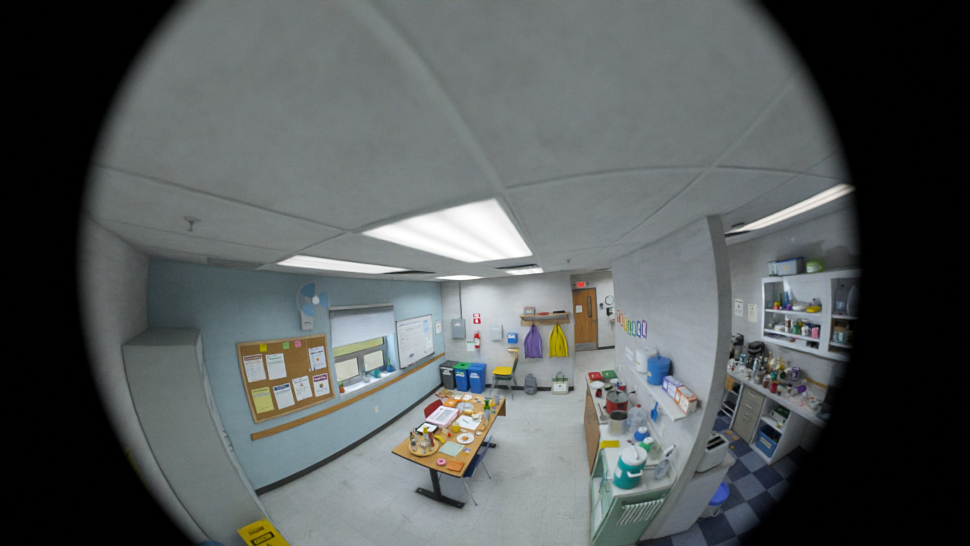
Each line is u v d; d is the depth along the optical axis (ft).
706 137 0.635
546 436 7.557
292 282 6.146
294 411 4.850
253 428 3.156
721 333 1.678
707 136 0.623
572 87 0.641
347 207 1.728
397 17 0.337
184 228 1.056
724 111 0.381
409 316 12.510
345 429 6.622
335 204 1.625
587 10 0.276
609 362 14.726
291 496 2.554
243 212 1.311
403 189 1.544
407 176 1.363
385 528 2.652
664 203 1.801
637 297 5.502
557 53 0.486
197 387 1.347
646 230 3.061
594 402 5.864
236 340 3.745
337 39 0.353
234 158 0.668
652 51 0.330
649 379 3.273
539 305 13.385
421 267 6.608
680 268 2.999
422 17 0.354
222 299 3.545
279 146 0.763
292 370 5.383
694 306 2.482
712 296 1.951
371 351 9.957
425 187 1.550
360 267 5.634
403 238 2.935
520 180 1.513
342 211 1.797
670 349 3.246
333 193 1.429
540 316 13.270
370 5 0.265
